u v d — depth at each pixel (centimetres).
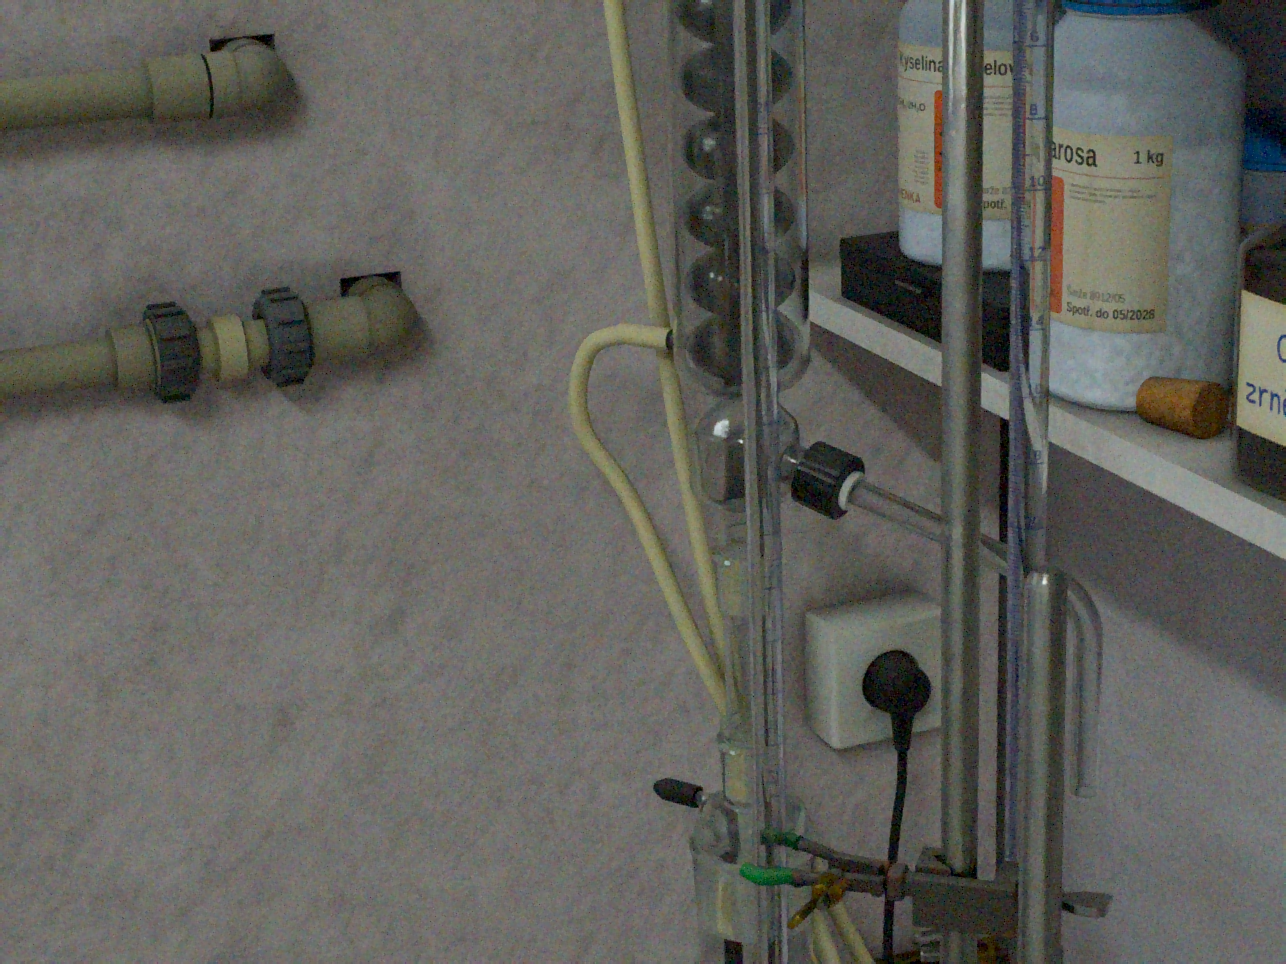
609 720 149.1
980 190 71.4
